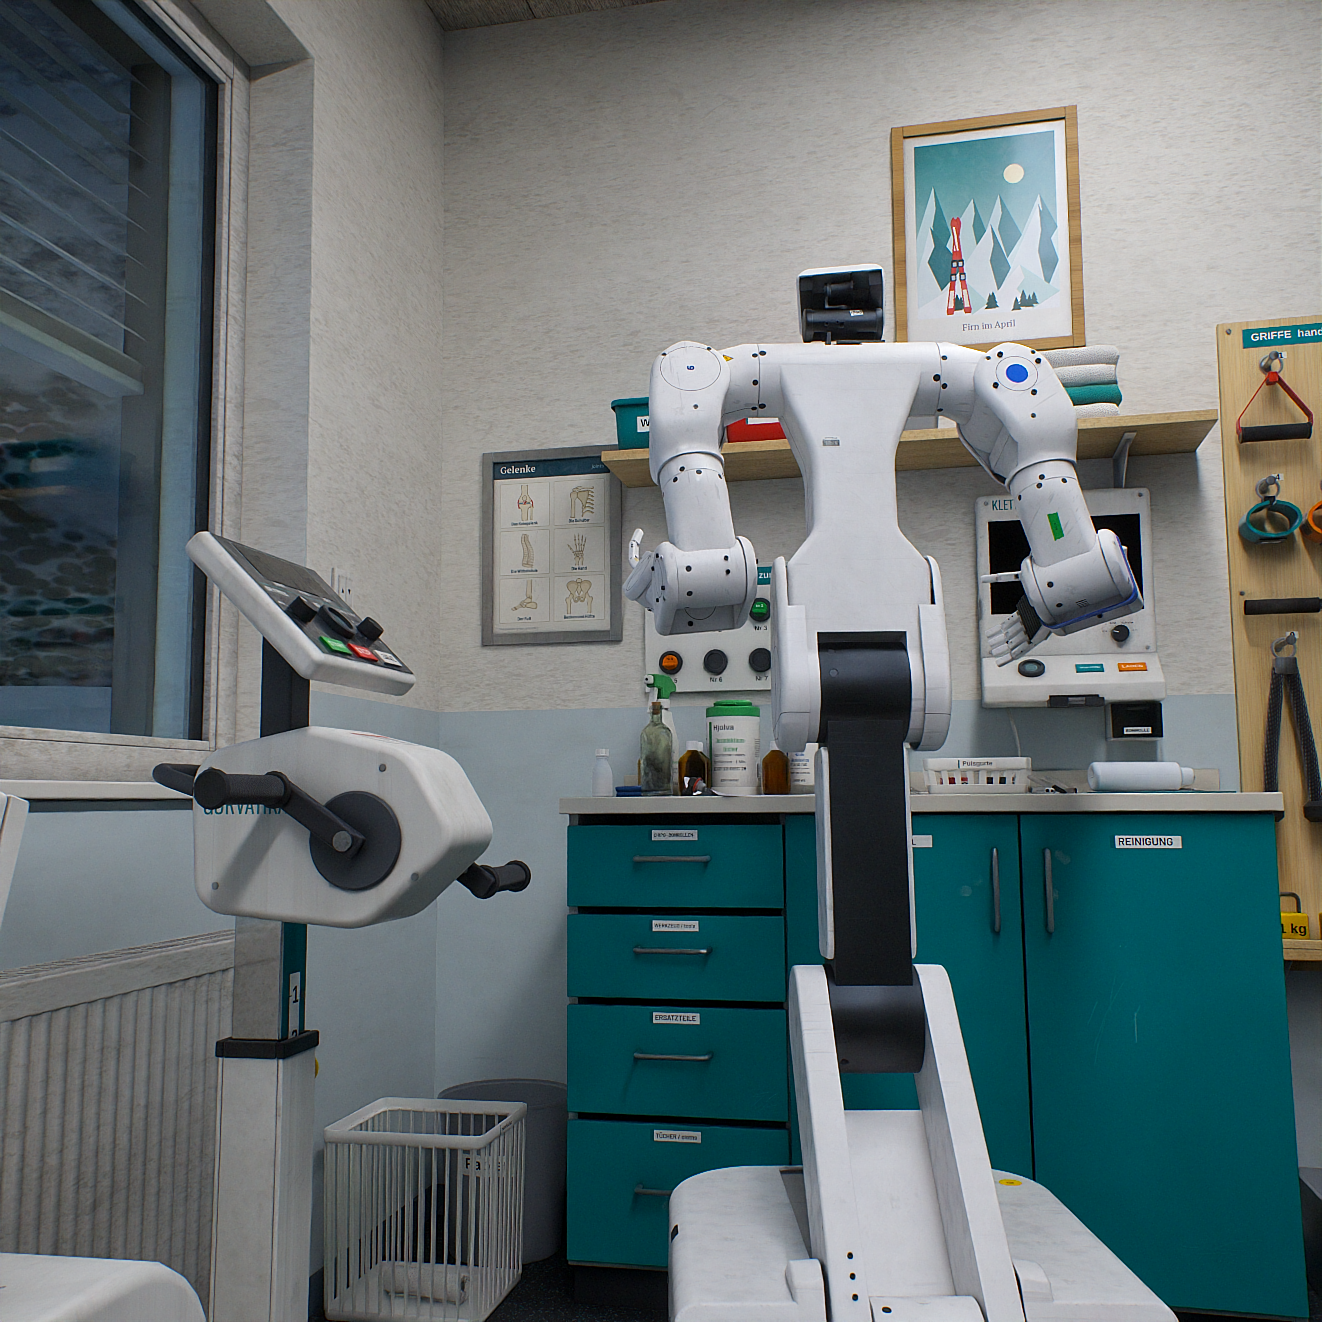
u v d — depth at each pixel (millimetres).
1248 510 2640
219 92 2435
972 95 2873
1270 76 2741
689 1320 1341
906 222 2871
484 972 2905
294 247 2458
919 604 1712
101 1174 1624
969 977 2205
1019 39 2864
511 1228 2543
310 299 2441
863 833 1657
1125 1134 2129
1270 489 2636
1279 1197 2073
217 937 1907
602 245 3025
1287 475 2632
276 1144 1468
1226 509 2652
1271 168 2721
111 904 1808
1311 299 2677
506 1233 2485
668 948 2288
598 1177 2305
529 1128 2559
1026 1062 2172
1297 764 2572
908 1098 2207
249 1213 1466
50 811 1692
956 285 2832
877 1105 2216
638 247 3005
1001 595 2673
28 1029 1498
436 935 2937
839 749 1675
